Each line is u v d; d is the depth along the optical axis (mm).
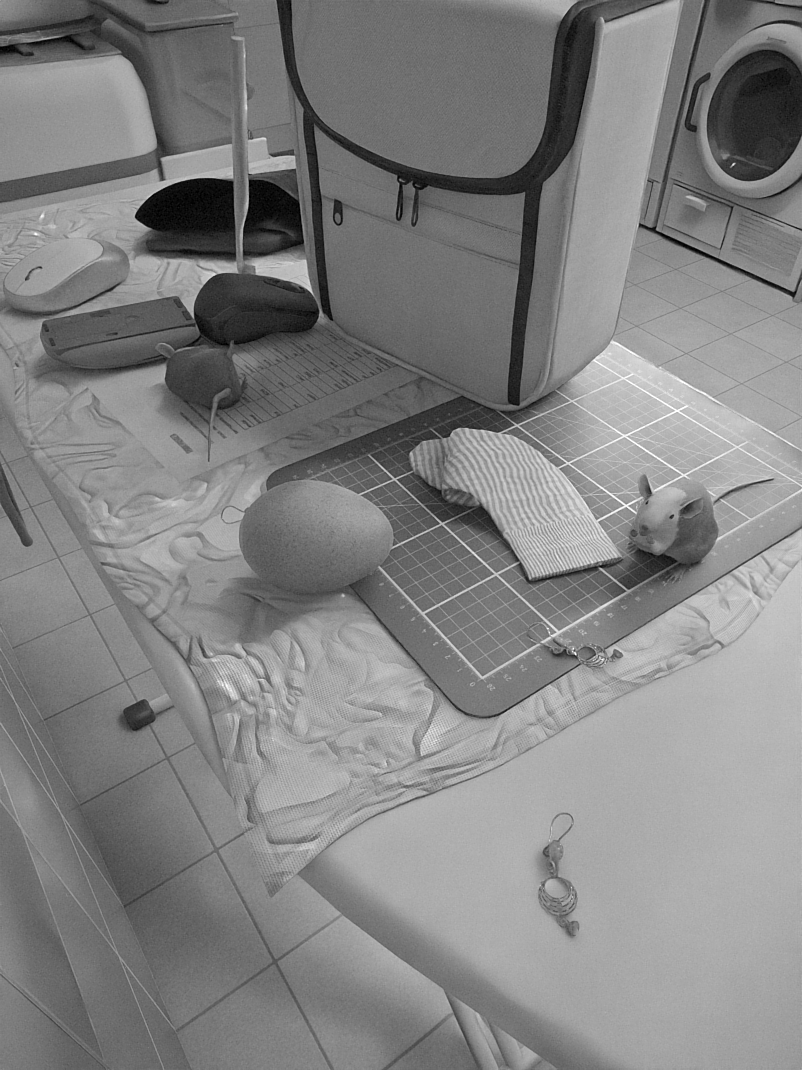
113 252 643
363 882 306
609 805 330
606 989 281
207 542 438
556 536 435
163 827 1263
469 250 470
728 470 485
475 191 443
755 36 2293
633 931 295
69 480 475
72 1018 488
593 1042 270
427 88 421
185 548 435
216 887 1196
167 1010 1079
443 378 545
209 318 573
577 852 316
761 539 441
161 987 1099
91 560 444
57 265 618
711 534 411
